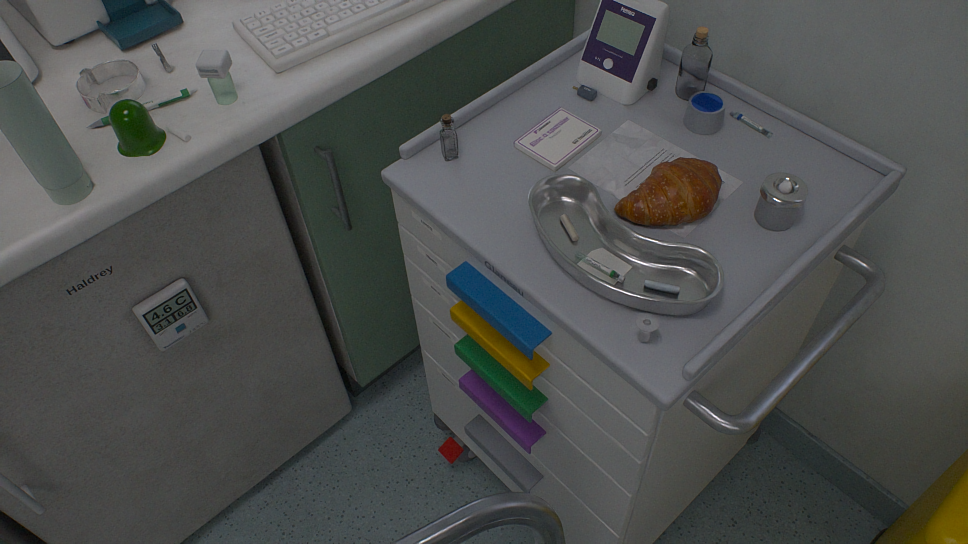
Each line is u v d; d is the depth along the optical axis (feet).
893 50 3.153
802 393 4.831
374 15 3.529
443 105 4.103
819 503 4.989
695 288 2.764
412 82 3.835
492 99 3.433
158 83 3.356
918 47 3.071
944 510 3.023
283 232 3.869
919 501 4.097
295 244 4.356
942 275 3.577
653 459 3.041
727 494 5.048
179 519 4.675
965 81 3.009
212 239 3.569
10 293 3.012
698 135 3.293
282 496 5.156
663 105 3.427
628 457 2.978
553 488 3.883
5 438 3.404
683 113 3.388
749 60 3.714
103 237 3.156
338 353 5.150
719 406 3.394
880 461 4.637
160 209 3.271
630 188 3.107
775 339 3.405
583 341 2.685
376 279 4.592
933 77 3.093
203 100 3.270
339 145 3.731
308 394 4.872
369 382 5.625
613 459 3.100
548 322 2.844
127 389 3.745
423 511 5.052
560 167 3.196
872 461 4.693
